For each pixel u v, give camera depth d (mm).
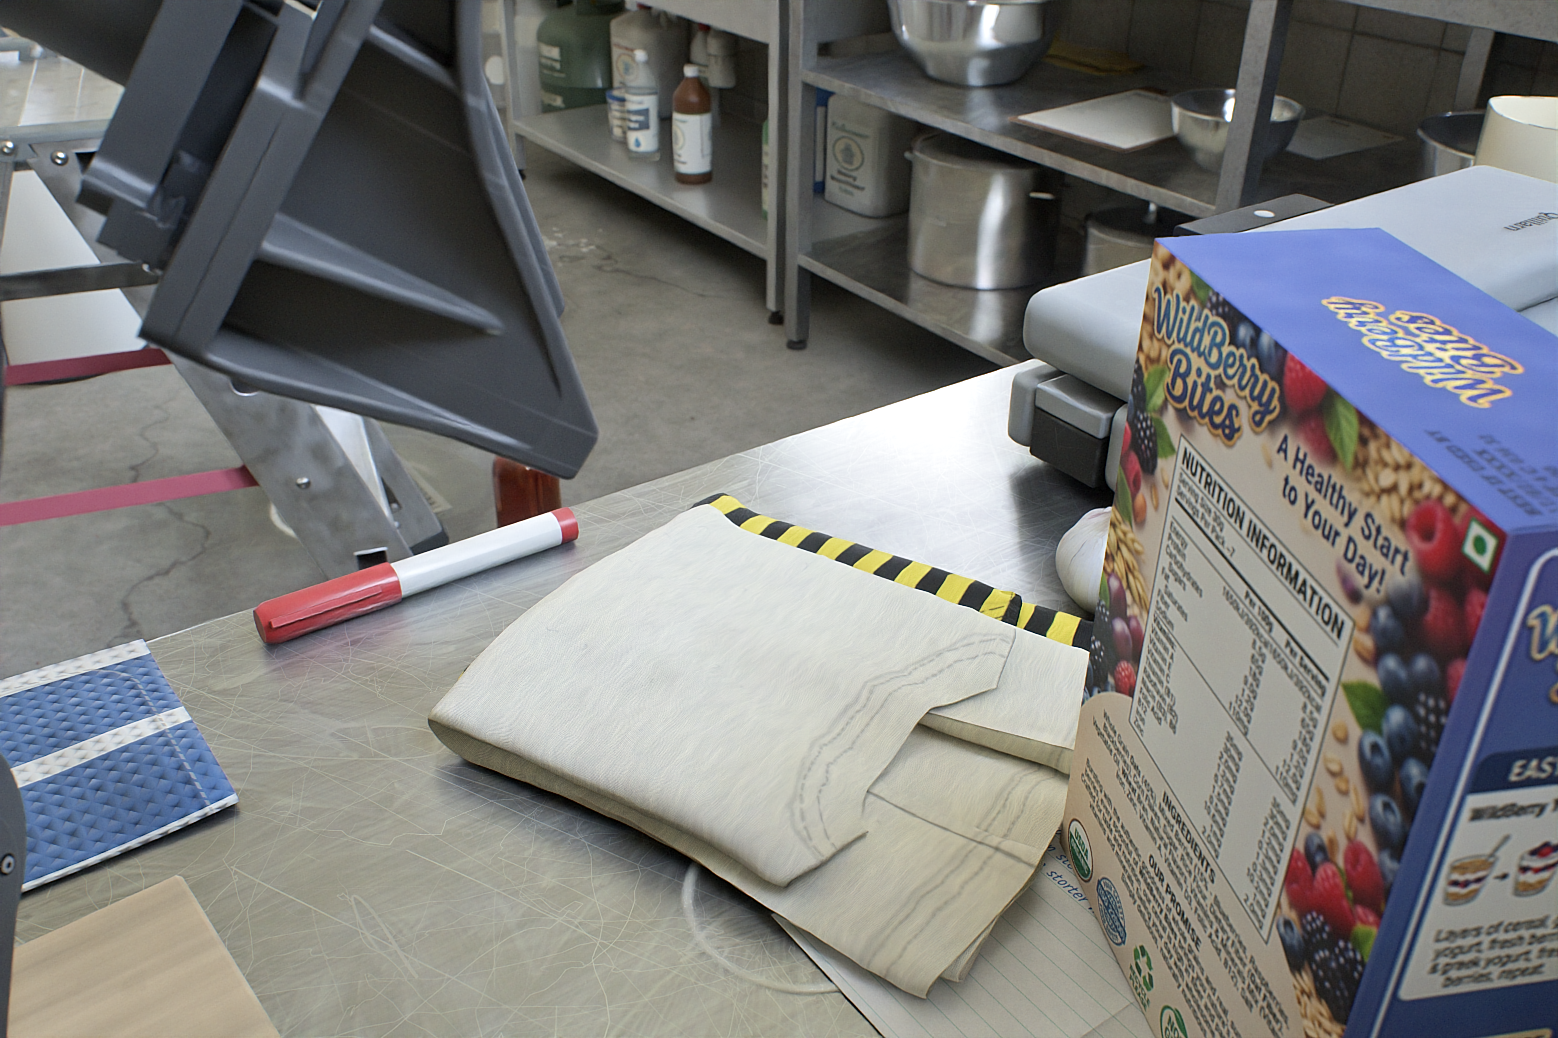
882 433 687
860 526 610
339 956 400
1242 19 2373
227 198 219
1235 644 315
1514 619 231
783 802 422
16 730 474
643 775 432
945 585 543
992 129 2133
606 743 443
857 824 423
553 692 466
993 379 742
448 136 240
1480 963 278
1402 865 259
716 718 453
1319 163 2000
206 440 2384
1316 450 275
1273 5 1668
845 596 528
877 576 537
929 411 708
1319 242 337
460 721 461
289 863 432
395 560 1560
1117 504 375
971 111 2223
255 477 1454
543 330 262
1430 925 269
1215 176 1940
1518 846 262
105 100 1392
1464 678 236
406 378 261
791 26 2442
